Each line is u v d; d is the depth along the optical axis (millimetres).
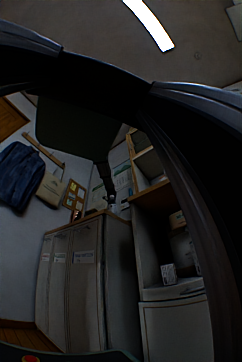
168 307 191
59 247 586
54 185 1107
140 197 503
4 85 81
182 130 118
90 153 478
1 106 738
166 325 153
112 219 565
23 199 762
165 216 674
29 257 605
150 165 926
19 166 796
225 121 68
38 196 903
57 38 633
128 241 585
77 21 509
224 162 67
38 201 924
